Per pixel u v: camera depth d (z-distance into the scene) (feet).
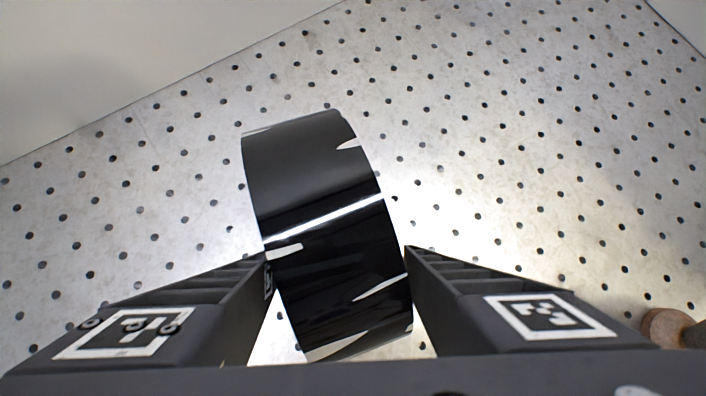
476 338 0.218
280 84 0.912
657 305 0.810
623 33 1.048
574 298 0.247
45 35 0.613
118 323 0.221
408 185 0.854
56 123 0.783
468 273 0.325
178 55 0.823
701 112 0.982
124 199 0.794
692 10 1.007
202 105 0.878
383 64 0.953
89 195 0.791
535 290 0.284
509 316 0.220
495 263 0.812
